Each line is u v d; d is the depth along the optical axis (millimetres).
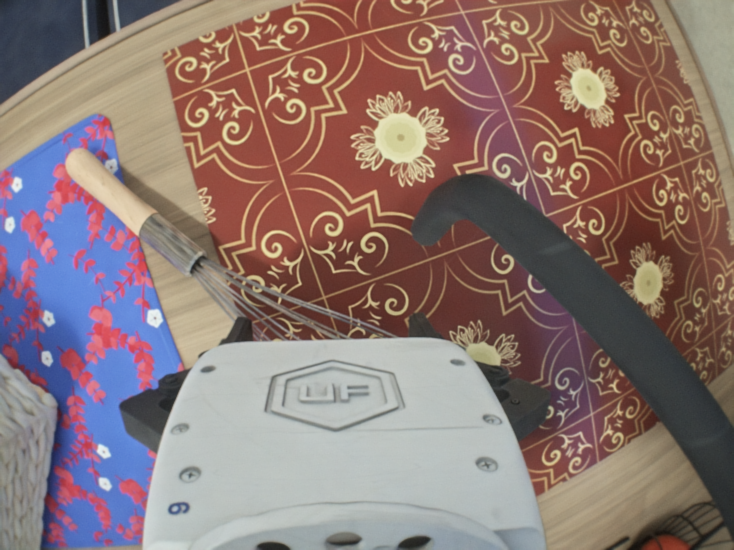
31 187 249
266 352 147
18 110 247
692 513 274
